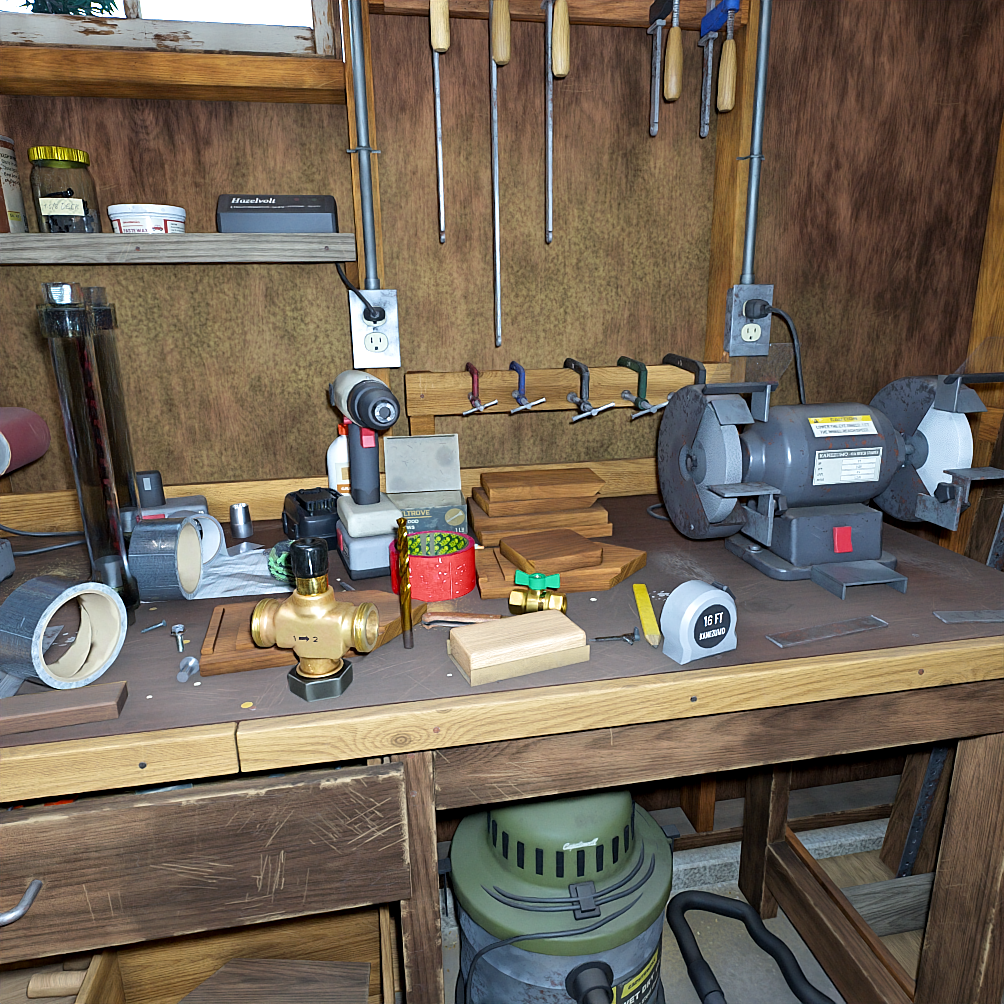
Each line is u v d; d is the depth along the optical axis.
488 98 1.150
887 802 1.586
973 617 0.750
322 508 1.004
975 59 1.279
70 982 1.004
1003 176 1.319
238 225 0.997
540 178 1.196
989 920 0.854
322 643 0.611
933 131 1.299
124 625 0.683
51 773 0.555
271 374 1.197
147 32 1.009
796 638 0.711
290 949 0.991
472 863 1.069
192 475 1.215
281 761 0.589
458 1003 1.161
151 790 0.723
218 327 1.163
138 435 1.183
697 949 1.309
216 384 1.185
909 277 1.363
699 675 0.650
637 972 1.022
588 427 1.322
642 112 1.199
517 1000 1.012
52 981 1.002
